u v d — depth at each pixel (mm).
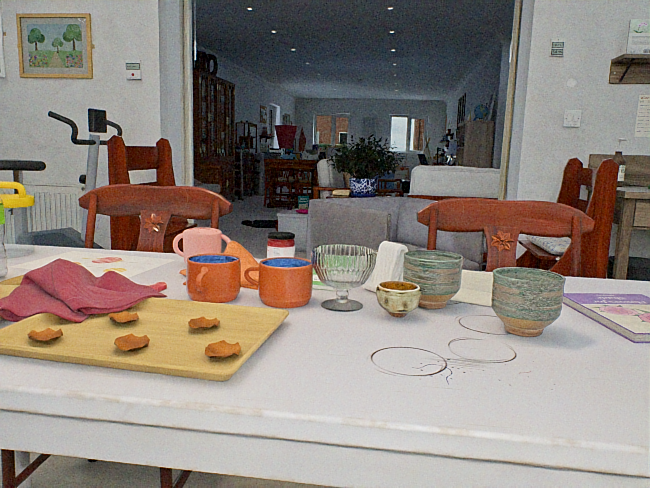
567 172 2836
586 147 2871
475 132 7739
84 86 3207
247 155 10800
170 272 1206
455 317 938
